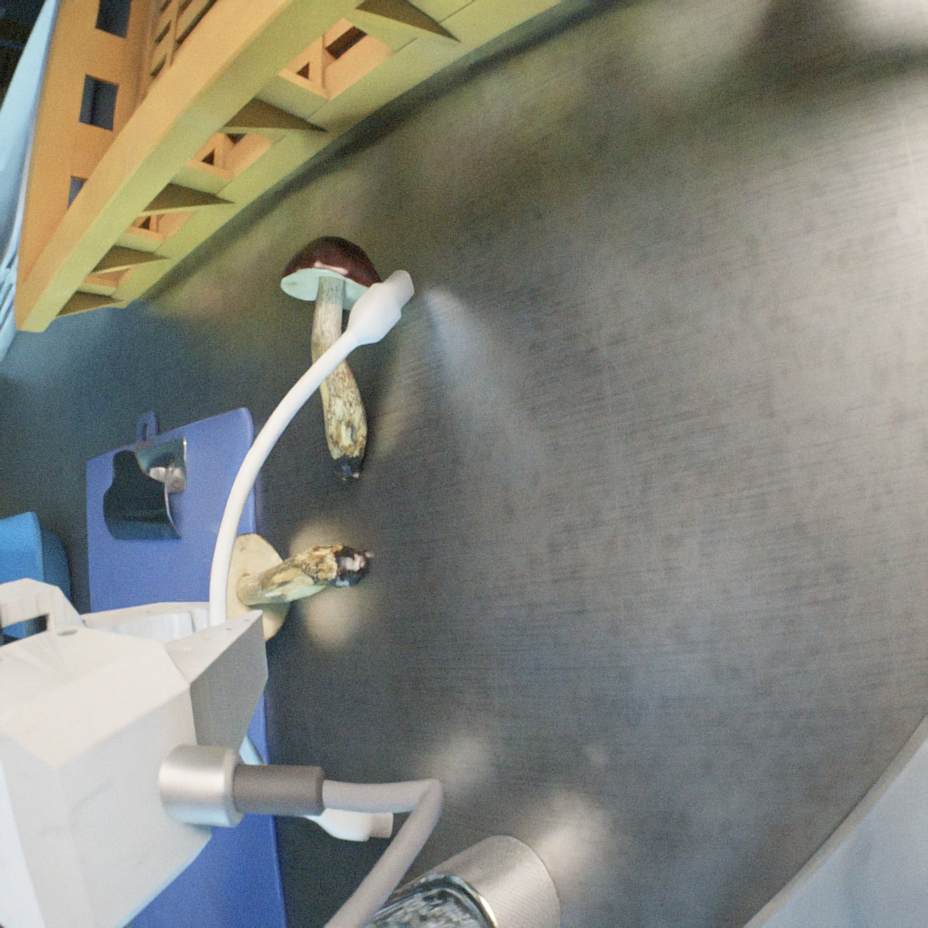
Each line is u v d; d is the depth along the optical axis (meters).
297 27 0.147
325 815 0.184
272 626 0.246
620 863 0.163
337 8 0.143
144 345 0.354
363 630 0.228
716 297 0.151
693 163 0.155
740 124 0.146
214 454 0.289
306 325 0.252
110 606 0.380
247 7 0.150
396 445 0.219
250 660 0.148
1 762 0.066
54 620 0.119
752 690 0.143
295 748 0.254
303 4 0.139
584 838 0.171
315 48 0.245
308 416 0.249
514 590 0.188
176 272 0.329
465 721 0.198
